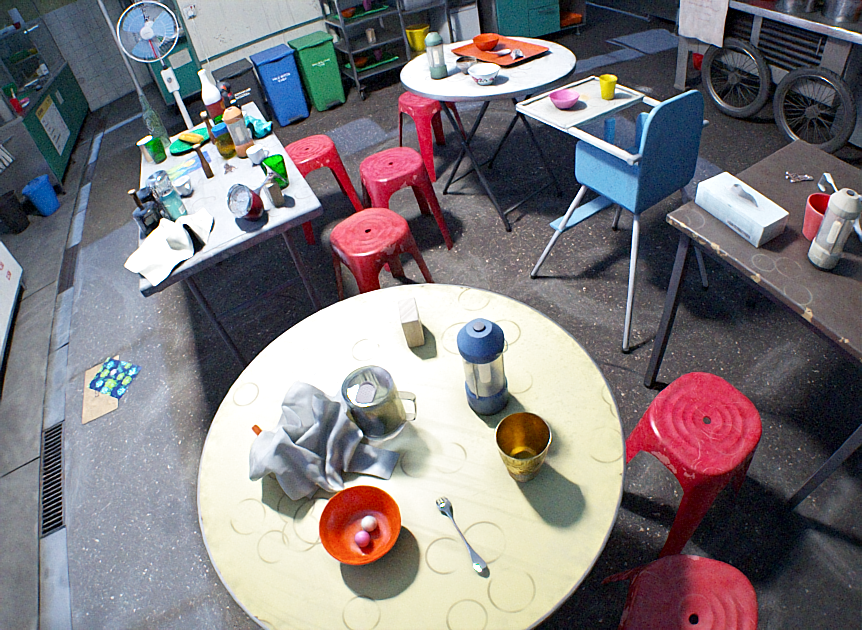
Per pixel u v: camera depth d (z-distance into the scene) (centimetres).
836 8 205.2
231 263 260.3
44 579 145.4
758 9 231.6
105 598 139.6
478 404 85.9
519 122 319.3
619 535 136.1
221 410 98.1
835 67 215.8
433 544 73.6
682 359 174.6
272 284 241.6
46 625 133.2
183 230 139.3
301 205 147.2
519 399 89.6
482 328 75.6
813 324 90.5
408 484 81.5
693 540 129.8
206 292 246.7
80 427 196.0
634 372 174.6
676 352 177.2
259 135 188.2
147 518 161.2
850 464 131.8
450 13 383.9
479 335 75.3
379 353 102.3
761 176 124.9
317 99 376.3
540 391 90.0
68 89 497.9
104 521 161.5
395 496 80.3
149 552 151.5
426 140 266.6
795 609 107.9
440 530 75.1
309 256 252.2
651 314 191.7
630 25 452.0
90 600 139.2
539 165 278.3
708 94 300.8
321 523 72.7
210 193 164.7
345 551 72.6
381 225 183.5
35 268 307.7
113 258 290.4
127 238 304.4
